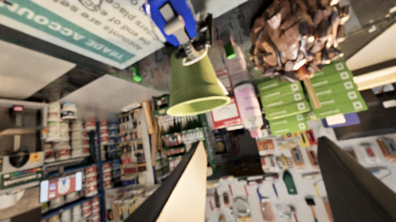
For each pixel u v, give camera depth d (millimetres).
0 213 2341
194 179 62
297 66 207
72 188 2482
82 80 2146
